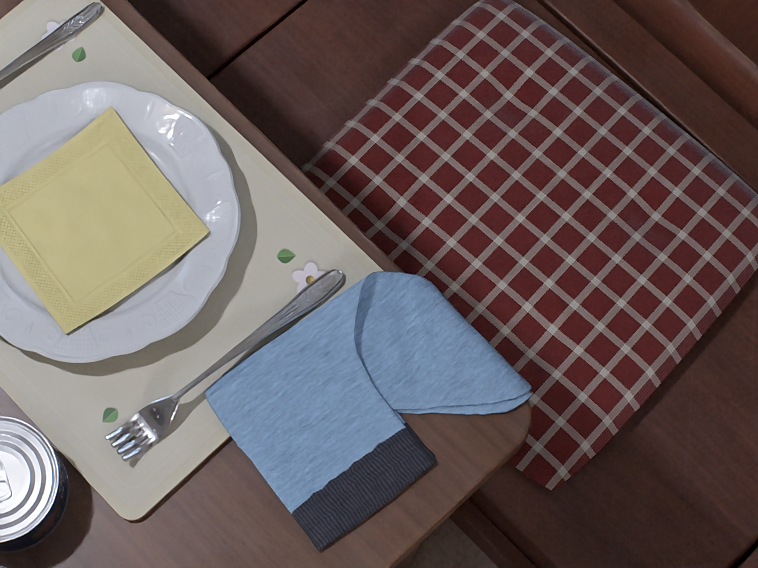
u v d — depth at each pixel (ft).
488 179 4.546
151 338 3.367
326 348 3.408
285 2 4.869
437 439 3.386
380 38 4.830
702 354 4.493
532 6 4.877
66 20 3.697
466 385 3.410
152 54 3.677
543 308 4.417
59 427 3.365
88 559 3.285
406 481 3.339
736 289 4.497
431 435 3.389
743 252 4.497
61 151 3.552
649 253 4.478
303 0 4.890
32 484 3.214
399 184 4.541
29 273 3.452
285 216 3.539
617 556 4.289
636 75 4.799
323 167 4.568
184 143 3.542
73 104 3.568
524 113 4.637
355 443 3.366
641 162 4.574
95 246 3.479
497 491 4.349
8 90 3.640
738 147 4.721
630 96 4.667
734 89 4.515
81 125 3.569
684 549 4.297
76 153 3.554
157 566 3.283
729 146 4.722
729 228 4.513
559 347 4.389
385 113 4.626
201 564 3.286
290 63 4.796
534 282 4.440
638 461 4.383
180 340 3.436
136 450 3.335
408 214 4.524
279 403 3.368
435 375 3.420
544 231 4.493
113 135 3.559
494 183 4.542
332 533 3.298
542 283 4.439
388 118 4.617
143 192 3.525
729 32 4.396
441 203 4.519
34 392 3.391
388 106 4.636
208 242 3.461
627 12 4.685
